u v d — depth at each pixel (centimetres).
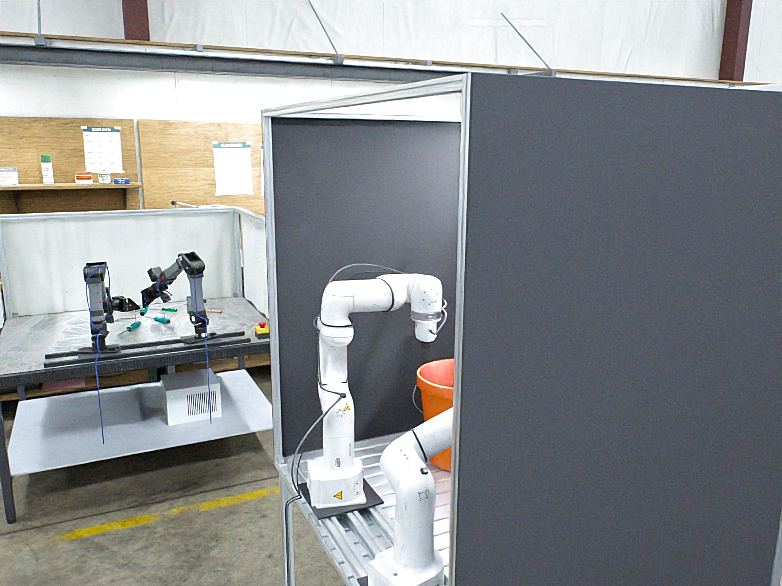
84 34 467.3
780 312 117.1
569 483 102.3
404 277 165.7
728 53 721.5
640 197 96.6
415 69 487.6
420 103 559.8
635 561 113.4
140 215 400.6
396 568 127.6
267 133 173.4
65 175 454.4
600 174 92.4
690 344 108.2
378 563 129.2
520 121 84.7
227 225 425.3
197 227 417.4
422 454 136.2
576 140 89.3
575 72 619.9
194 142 486.2
